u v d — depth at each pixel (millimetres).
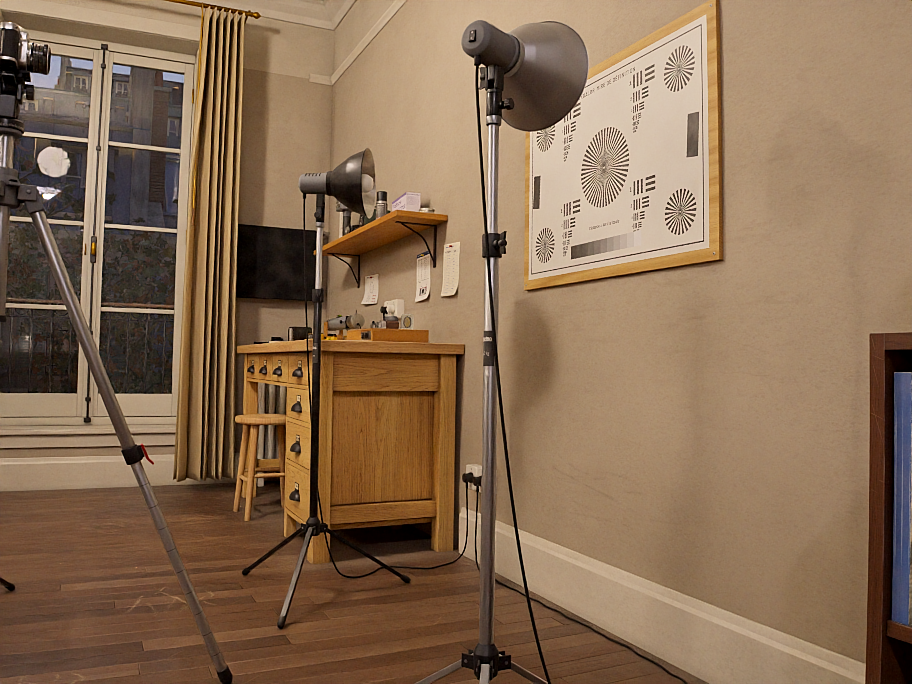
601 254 2080
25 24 4073
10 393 4063
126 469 4089
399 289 3506
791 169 1519
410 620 2054
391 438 2820
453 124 3025
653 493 1870
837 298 1413
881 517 936
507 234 2593
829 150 1437
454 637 1929
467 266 2867
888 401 943
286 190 4539
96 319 4265
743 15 1645
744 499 1604
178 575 1566
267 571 2507
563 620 2070
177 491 3993
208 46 4166
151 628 1933
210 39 4127
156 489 4034
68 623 1941
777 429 1532
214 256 4123
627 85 1996
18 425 4063
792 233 1513
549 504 2297
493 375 1276
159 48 4424
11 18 3995
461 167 2944
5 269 1447
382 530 3171
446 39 3117
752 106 1617
